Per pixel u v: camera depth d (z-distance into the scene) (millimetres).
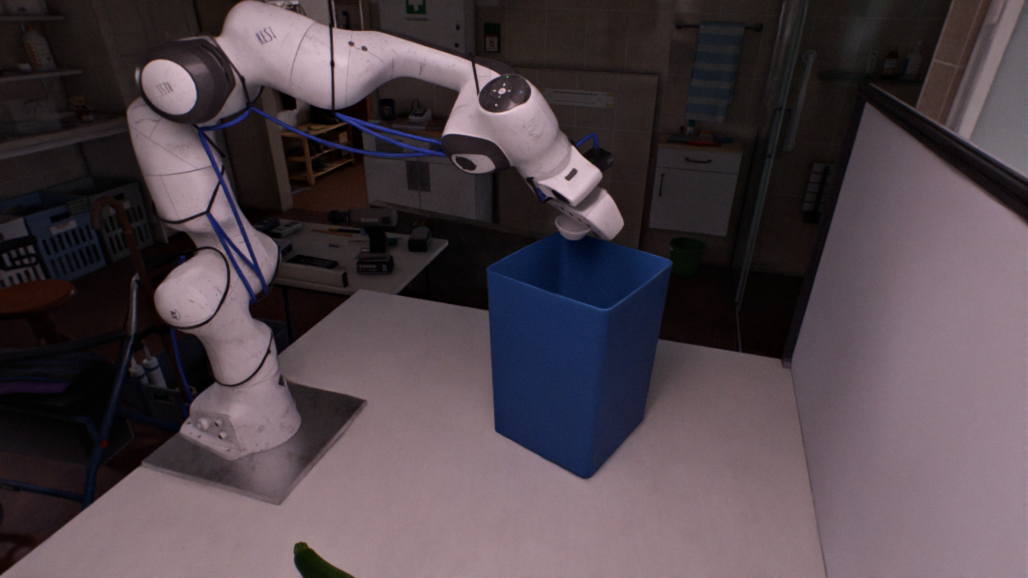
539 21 3564
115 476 2179
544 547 930
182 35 4050
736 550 931
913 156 820
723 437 1170
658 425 1200
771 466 1100
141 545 919
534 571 891
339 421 1166
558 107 3705
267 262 1017
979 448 536
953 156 653
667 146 3415
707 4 3287
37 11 3396
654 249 4047
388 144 3790
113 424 1782
